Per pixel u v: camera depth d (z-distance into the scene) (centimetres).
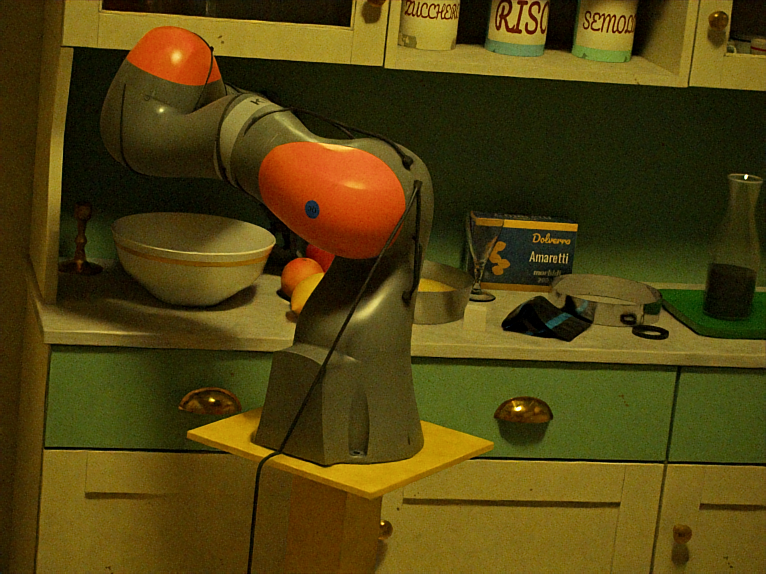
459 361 378.8
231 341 368.1
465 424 382.0
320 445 324.9
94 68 397.4
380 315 328.6
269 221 411.7
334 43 374.0
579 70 384.5
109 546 374.9
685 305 415.5
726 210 430.5
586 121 419.7
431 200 330.6
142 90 344.6
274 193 326.6
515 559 391.6
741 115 426.1
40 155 390.7
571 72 384.2
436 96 412.2
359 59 375.6
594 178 423.1
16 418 412.9
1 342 408.5
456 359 378.6
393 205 321.5
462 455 336.9
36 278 389.5
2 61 395.2
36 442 377.5
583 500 390.6
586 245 426.3
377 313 328.6
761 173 430.1
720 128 425.9
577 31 398.0
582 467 388.9
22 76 396.7
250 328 373.2
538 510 390.1
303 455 326.9
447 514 386.6
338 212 318.3
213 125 337.2
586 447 388.0
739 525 399.3
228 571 380.7
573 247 413.8
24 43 395.2
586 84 417.8
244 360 370.5
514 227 411.0
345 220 318.5
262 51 371.8
